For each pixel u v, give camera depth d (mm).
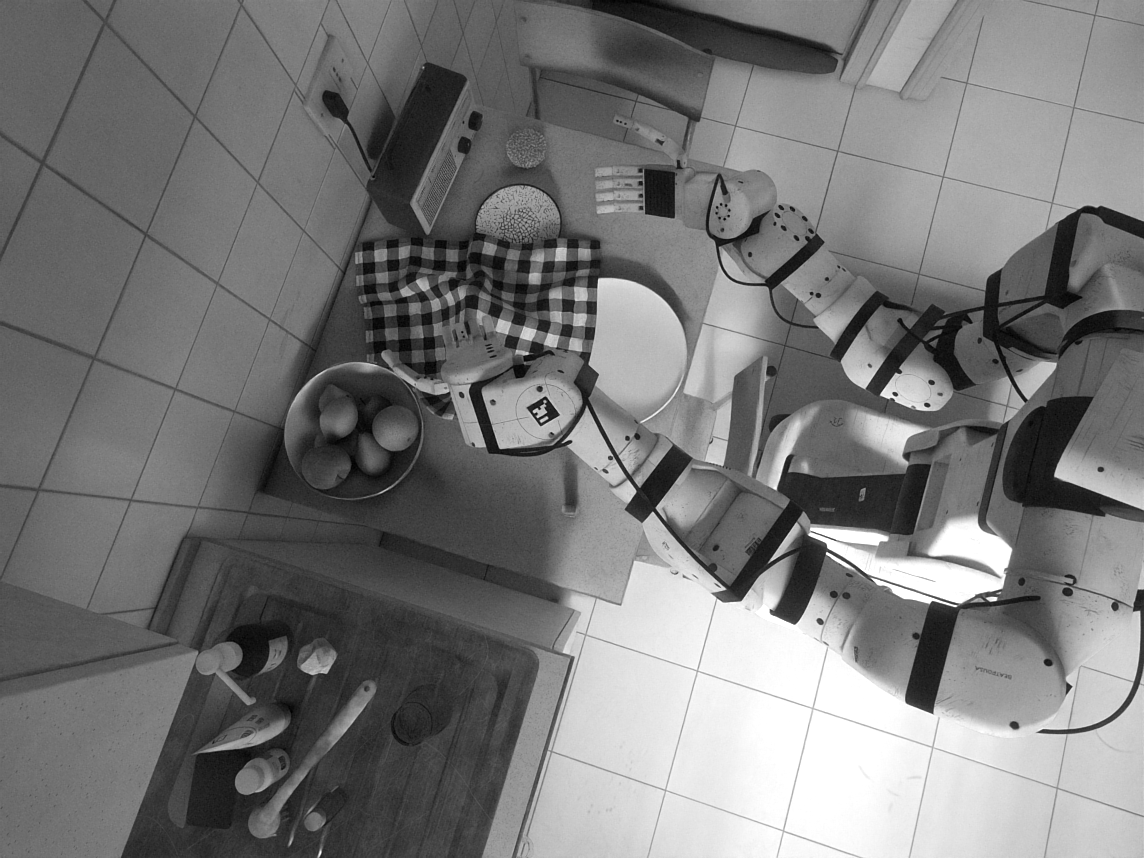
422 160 1197
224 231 967
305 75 1044
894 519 1164
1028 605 676
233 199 967
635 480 801
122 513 932
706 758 1855
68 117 697
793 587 779
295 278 1173
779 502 798
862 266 2053
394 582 1281
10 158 653
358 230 1338
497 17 1717
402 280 1289
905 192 2083
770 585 788
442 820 1019
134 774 516
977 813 1805
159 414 946
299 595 1075
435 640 1054
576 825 1843
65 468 818
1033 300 769
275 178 1044
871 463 1584
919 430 1591
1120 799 1795
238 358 1082
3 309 688
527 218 1311
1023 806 1803
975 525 886
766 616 1564
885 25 1906
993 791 1811
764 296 2051
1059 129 2093
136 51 751
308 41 1029
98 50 708
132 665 479
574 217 1317
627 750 1867
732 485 833
